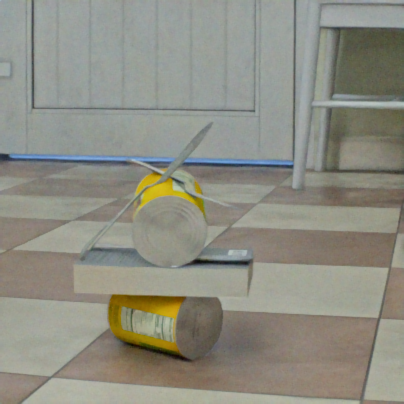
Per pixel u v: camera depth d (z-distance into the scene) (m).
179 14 2.882
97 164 2.931
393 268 1.525
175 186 1.052
